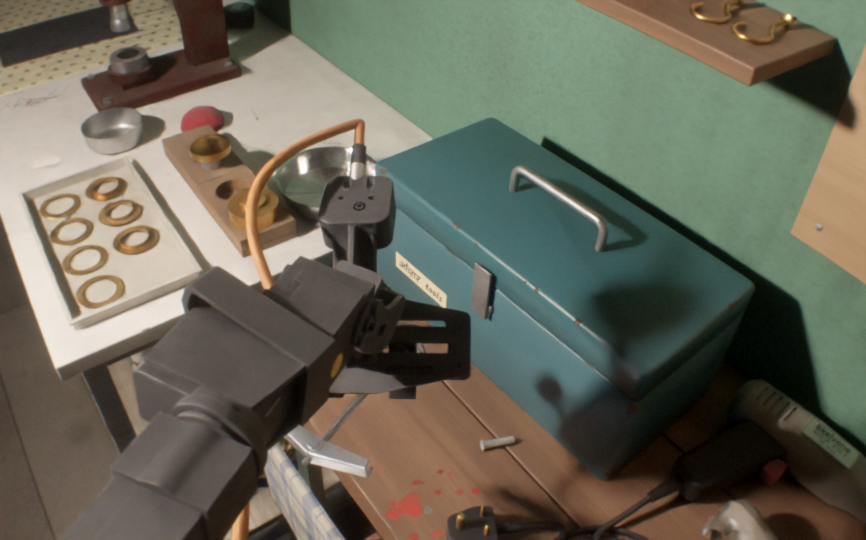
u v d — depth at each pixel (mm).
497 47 937
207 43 1268
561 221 709
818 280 660
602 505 654
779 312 714
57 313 831
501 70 949
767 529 576
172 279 858
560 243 683
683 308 620
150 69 1221
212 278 332
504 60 935
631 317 610
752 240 712
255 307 326
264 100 1233
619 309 617
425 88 1119
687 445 707
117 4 1120
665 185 786
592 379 620
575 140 882
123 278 879
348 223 453
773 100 631
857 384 659
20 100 1230
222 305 321
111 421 897
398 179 755
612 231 700
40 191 1000
